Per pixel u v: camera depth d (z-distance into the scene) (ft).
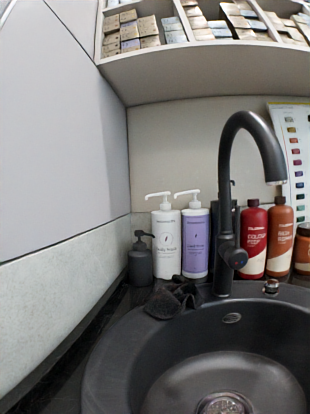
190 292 0.973
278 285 0.775
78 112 0.983
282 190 1.333
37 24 0.580
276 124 1.390
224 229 1.033
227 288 0.948
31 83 0.605
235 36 0.994
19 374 0.304
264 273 1.107
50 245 0.708
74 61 0.931
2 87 0.468
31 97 0.613
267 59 0.974
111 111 1.542
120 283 1.245
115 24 1.263
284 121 1.354
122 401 0.301
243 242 1.199
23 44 0.527
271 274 1.023
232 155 1.629
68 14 0.868
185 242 1.431
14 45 0.484
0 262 0.453
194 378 0.650
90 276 0.953
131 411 0.257
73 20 0.938
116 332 0.739
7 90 0.491
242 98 1.614
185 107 1.816
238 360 0.678
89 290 0.915
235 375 0.562
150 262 1.356
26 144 0.596
